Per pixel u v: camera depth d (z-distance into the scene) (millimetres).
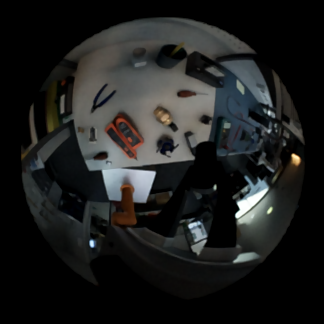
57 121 156
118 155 354
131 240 50
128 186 657
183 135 373
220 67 134
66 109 160
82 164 1183
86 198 1738
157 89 241
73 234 630
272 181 1329
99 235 1910
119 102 236
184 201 80
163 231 60
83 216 1312
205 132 387
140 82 210
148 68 178
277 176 1032
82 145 271
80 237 714
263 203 1349
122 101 237
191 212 4001
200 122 351
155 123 317
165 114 262
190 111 314
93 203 1925
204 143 100
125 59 125
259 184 2315
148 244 50
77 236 674
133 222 448
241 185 2148
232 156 2103
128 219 442
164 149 357
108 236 51
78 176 1285
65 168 1054
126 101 242
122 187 650
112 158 353
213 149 90
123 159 371
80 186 1446
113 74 157
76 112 181
